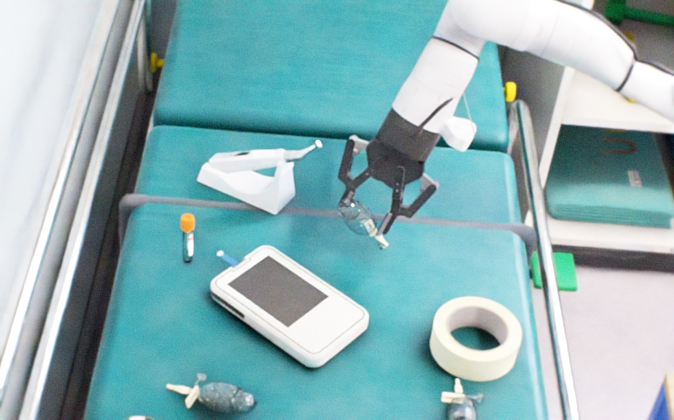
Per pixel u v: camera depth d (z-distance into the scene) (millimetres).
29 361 1757
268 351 1509
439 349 1504
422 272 1639
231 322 1540
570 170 2537
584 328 2442
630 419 2273
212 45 2004
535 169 1916
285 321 1515
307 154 1645
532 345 1559
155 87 2907
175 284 1583
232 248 1643
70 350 2101
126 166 2604
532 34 1474
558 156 2569
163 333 1517
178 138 1812
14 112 1540
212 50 1993
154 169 1753
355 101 1920
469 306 1545
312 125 1876
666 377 1669
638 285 2551
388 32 2079
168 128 1829
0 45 1441
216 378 1469
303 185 1755
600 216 2498
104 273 2405
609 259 2572
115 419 1410
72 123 1424
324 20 2090
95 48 1543
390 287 1612
